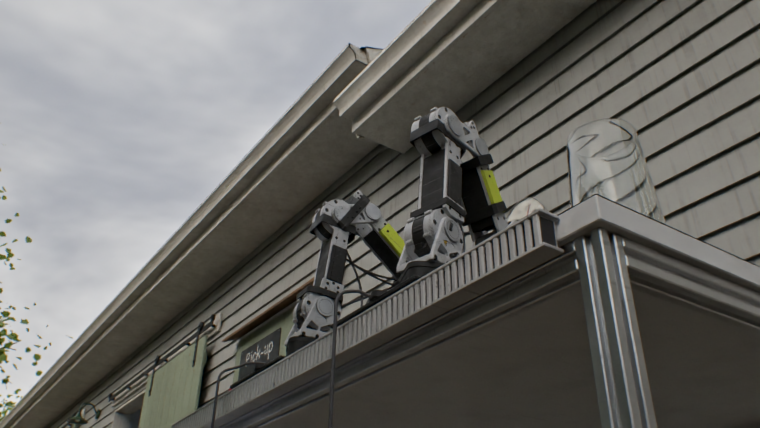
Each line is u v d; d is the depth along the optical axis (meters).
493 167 2.949
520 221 0.741
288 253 4.484
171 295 5.724
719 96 2.122
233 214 4.566
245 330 4.551
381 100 3.300
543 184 2.652
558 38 2.854
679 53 2.305
